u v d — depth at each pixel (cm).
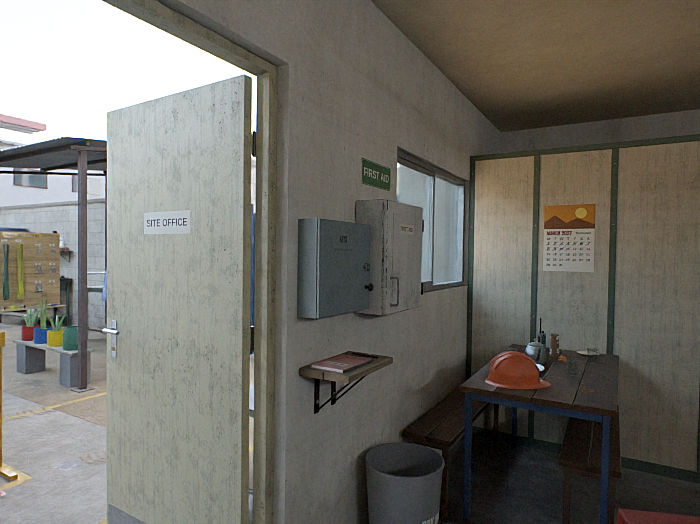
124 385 203.1
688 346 283.5
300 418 172.0
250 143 164.3
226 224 166.8
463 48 258.7
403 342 251.8
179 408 182.6
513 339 336.5
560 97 336.6
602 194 306.1
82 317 449.0
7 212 956.2
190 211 177.5
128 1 115.8
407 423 259.2
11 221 948.0
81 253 446.7
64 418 375.3
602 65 279.2
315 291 164.2
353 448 207.0
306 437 175.6
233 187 164.6
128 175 199.5
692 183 281.4
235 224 164.3
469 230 351.4
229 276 166.3
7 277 628.1
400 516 188.0
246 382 165.5
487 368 261.4
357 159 204.0
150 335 192.3
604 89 319.3
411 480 186.4
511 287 336.7
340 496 198.2
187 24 129.9
